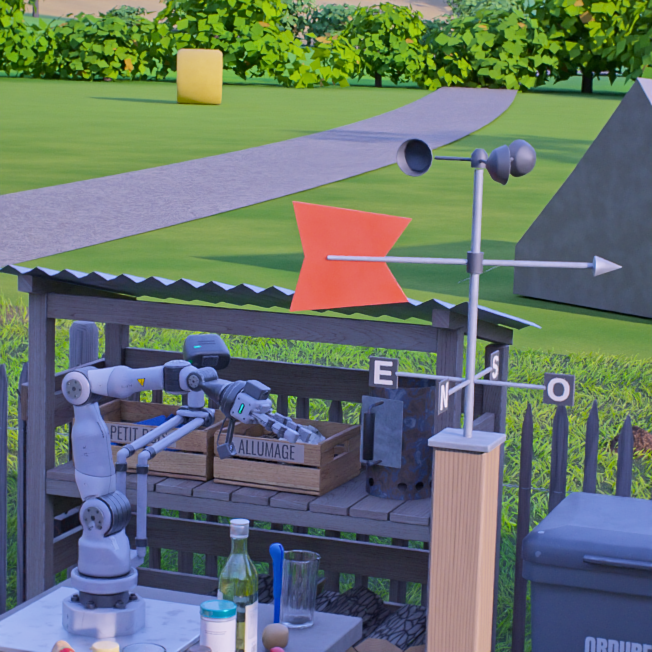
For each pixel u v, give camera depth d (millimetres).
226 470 4523
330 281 2028
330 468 4489
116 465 3525
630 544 4042
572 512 4274
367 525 4342
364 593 4715
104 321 4514
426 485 4457
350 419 9654
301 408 4952
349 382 4769
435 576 2057
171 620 3433
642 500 4413
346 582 6760
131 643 3297
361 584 4959
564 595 4106
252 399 3152
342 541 4835
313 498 4429
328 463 4474
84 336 5191
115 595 3348
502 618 6394
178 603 3537
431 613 2065
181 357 4927
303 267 2026
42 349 4579
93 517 3327
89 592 3328
